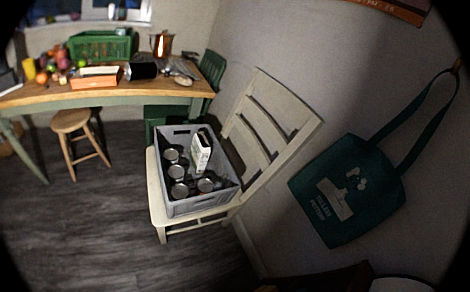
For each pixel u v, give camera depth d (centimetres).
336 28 32.6
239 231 93.0
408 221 20.9
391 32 19.7
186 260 74.1
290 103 47.5
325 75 40.2
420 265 14.8
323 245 43.7
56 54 41.0
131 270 57.6
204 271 72.6
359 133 33.7
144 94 57.3
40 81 31.9
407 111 20.1
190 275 68.3
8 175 41.1
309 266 48.1
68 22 47.5
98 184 82.4
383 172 25.8
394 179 23.6
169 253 73.5
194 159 67.1
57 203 58.2
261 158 58.1
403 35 17.3
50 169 67.7
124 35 61.9
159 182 59.4
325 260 42.2
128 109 128.7
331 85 39.1
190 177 65.8
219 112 106.8
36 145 69.6
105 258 55.2
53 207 55.0
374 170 28.2
